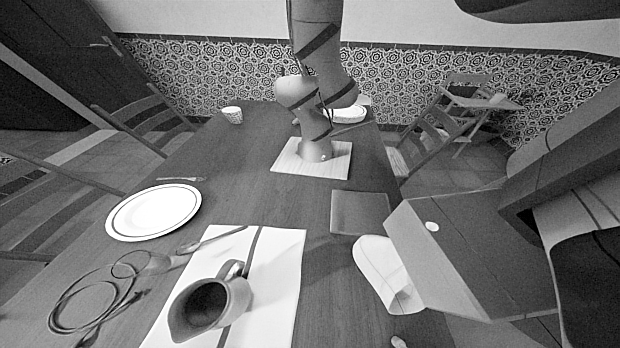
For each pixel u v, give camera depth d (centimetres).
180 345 35.2
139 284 42.6
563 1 5.0
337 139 91.8
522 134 182.4
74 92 169.0
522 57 152.1
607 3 5.3
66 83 161.3
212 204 60.1
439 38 143.4
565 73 152.8
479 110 199.9
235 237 51.7
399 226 10.1
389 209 58.0
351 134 95.8
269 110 114.7
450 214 8.4
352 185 68.3
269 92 190.9
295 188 66.4
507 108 126.8
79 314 38.3
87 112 194.2
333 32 35.5
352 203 59.3
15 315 37.9
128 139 203.0
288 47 152.7
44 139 198.5
